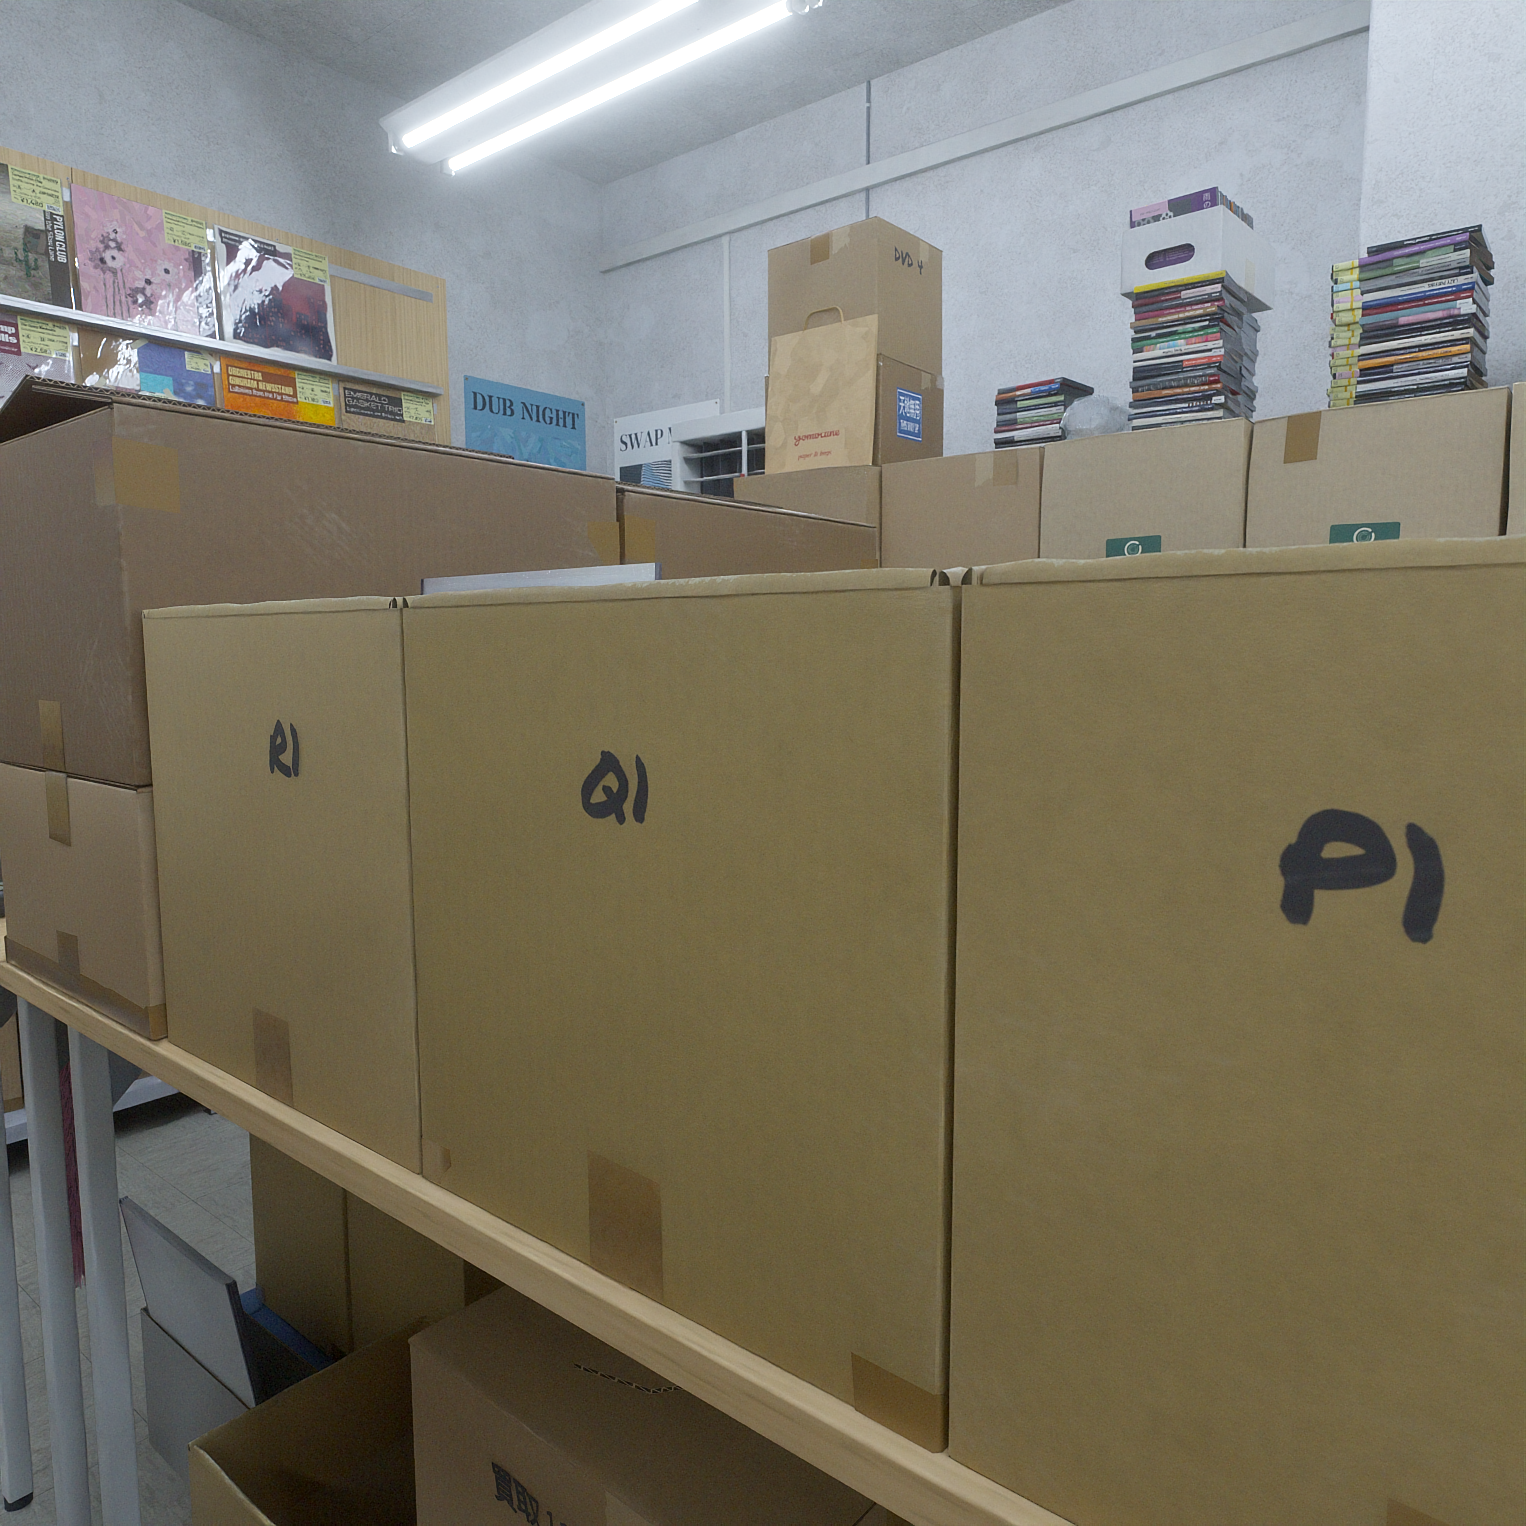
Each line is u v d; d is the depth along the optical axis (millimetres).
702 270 3637
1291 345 2529
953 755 387
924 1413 413
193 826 781
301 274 3031
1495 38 1873
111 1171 1070
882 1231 420
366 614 614
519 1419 665
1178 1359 349
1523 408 1486
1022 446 2143
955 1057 393
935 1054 398
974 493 2030
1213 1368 342
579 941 519
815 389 2255
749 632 437
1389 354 1611
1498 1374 293
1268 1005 322
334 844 656
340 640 634
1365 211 2016
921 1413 414
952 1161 406
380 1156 653
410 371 3327
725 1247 474
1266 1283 329
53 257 2559
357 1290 1357
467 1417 702
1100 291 2800
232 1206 2052
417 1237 1258
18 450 917
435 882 593
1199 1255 341
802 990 434
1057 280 2869
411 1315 1279
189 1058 809
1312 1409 324
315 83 3070
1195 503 1768
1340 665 303
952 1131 405
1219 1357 340
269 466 884
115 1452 1090
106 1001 893
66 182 2592
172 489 827
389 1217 1293
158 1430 1416
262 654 695
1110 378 2802
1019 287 2937
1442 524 1569
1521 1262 287
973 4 2798
